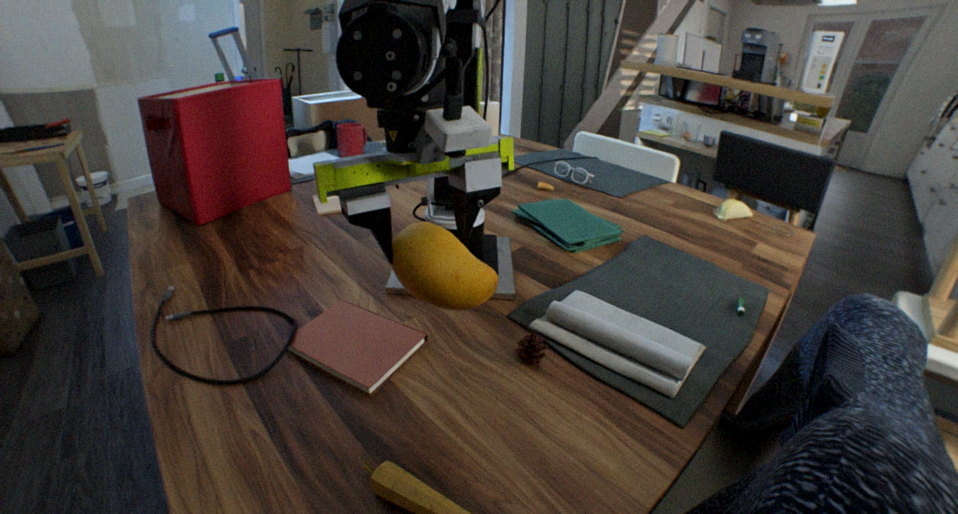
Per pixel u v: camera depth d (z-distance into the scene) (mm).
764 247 817
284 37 6174
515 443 405
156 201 1006
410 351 518
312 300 622
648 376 467
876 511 250
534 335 496
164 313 569
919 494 254
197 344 514
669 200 1053
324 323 550
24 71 2667
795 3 2269
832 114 5278
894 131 4778
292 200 994
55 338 1560
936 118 4117
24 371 1371
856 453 276
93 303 1827
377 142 1506
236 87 829
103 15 2849
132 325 1698
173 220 888
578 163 1319
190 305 593
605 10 3742
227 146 857
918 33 4397
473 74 551
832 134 1680
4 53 2575
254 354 507
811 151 1578
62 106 2885
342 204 374
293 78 6427
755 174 1271
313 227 855
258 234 823
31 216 2905
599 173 1230
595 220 846
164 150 835
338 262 728
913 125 4628
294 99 3192
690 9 4888
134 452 1111
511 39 3096
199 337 528
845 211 3388
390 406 446
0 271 1453
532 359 497
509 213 936
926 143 4346
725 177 1361
